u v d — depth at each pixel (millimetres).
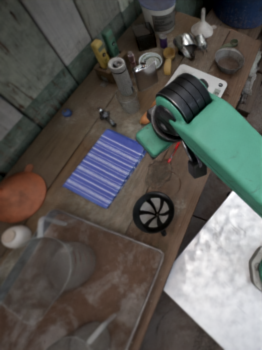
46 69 696
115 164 724
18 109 713
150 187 719
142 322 568
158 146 346
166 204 641
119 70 724
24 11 566
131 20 1029
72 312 553
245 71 982
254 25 1701
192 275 765
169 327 1202
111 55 834
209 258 795
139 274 611
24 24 579
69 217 645
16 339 515
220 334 703
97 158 723
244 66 994
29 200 625
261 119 1865
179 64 951
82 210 662
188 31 1042
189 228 1437
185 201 715
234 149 256
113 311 567
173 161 766
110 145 746
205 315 720
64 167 707
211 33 1045
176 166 760
